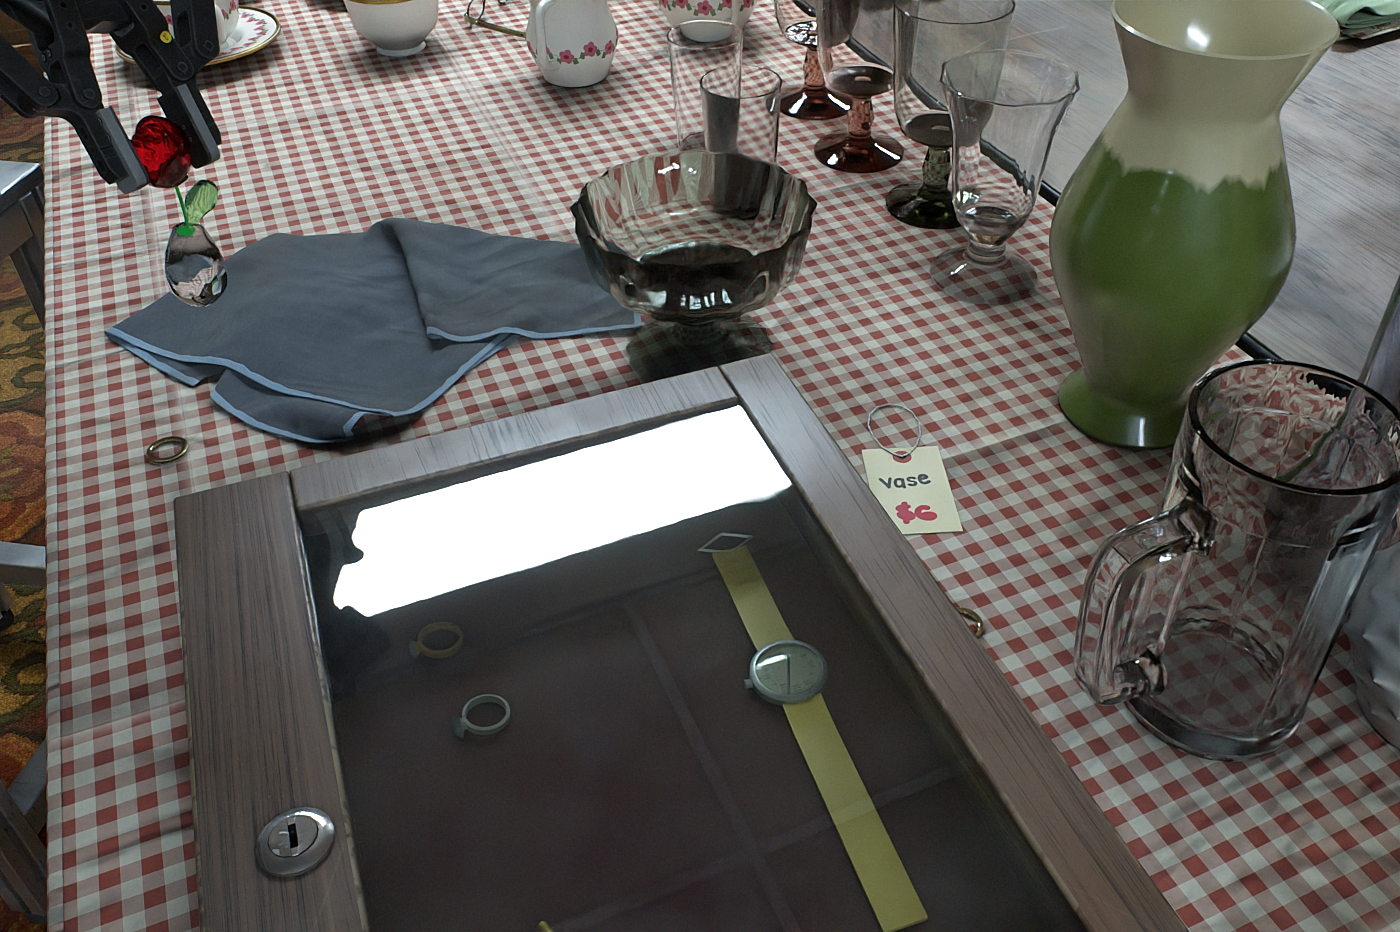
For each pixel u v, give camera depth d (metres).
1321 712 0.549
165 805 0.513
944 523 0.643
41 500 1.767
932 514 0.649
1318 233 0.876
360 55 1.128
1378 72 1.096
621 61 1.117
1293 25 0.592
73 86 0.562
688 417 0.589
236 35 1.139
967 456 0.686
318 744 0.437
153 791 0.518
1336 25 0.562
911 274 0.834
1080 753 0.532
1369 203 0.910
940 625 0.480
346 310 0.783
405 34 1.099
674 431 0.591
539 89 1.069
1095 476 0.673
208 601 0.491
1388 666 0.504
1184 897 0.480
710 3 1.109
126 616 0.594
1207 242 0.588
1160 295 0.602
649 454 0.618
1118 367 0.659
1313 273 0.835
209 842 0.407
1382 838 0.500
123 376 0.745
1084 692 0.558
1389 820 0.506
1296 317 0.793
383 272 0.832
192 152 0.614
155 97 1.057
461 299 0.799
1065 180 0.939
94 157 0.580
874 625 0.496
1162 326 0.614
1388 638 0.503
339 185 0.934
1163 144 0.583
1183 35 0.618
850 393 0.731
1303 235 0.874
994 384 0.738
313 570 0.579
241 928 0.384
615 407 0.588
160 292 0.818
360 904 0.390
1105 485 0.667
